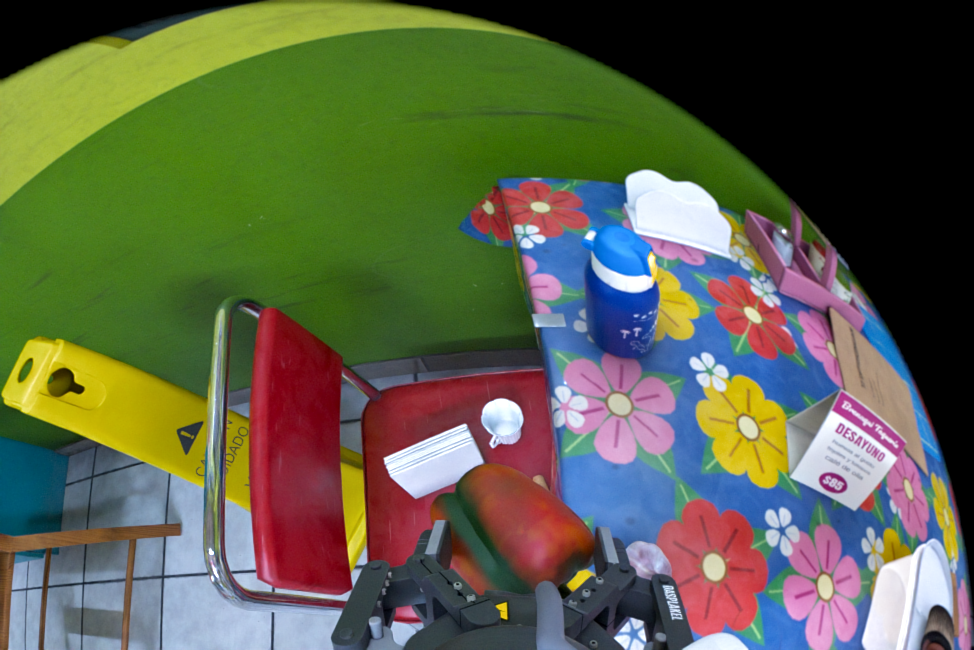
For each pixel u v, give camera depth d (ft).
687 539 1.250
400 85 0.983
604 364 1.320
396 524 2.650
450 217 2.004
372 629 0.661
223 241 2.306
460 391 2.472
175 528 5.068
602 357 1.319
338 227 2.199
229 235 2.250
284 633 4.652
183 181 1.702
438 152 1.465
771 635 1.122
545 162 1.346
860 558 0.907
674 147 0.741
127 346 3.509
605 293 1.010
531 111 0.973
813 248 0.463
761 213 0.786
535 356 3.458
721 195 0.906
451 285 2.712
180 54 0.664
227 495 3.011
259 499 1.739
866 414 0.525
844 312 0.593
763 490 1.105
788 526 1.068
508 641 0.455
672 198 0.836
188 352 3.732
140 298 2.840
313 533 1.954
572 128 0.997
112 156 1.370
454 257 2.393
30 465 5.469
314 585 1.930
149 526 4.790
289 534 1.822
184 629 5.138
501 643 0.456
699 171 0.820
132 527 4.622
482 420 2.247
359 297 2.969
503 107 1.004
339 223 2.160
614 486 1.346
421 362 3.845
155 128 1.225
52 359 1.698
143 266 2.464
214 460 1.618
